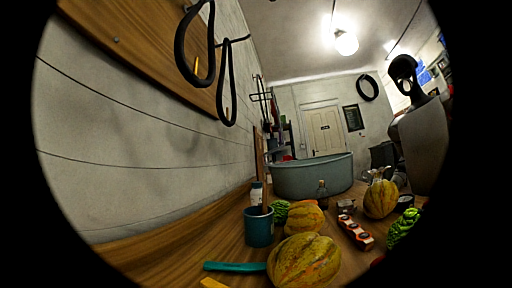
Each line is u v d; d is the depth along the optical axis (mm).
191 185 313
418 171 147
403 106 2795
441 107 100
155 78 249
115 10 143
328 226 202
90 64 123
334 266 53
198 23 460
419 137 167
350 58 2576
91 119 122
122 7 156
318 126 2864
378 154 1451
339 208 241
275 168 567
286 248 98
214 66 305
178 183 272
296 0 1484
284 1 1518
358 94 2760
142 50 216
